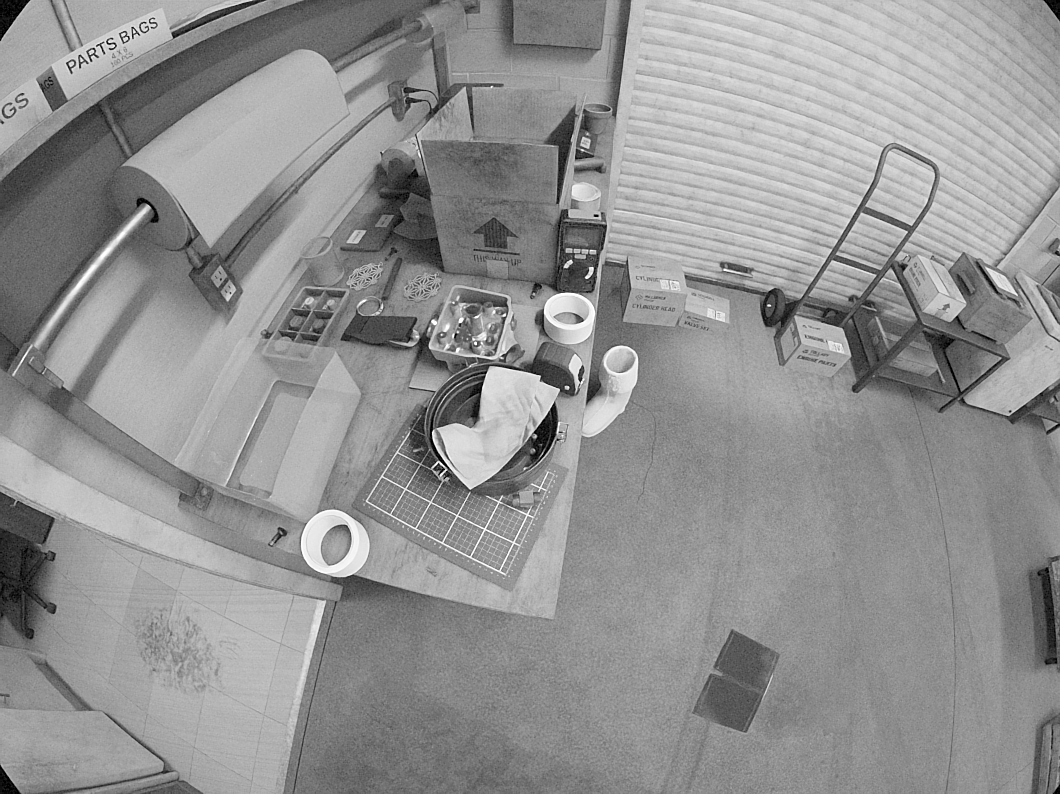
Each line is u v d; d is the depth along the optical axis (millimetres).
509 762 1068
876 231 1623
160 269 515
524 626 1321
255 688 1120
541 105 799
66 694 855
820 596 1339
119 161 367
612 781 1029
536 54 1382
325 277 875
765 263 2011
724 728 1108
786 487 1589
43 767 366
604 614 1345
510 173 665
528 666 1248
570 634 1308
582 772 1050
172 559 600
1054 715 741
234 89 383
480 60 1429
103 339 426
